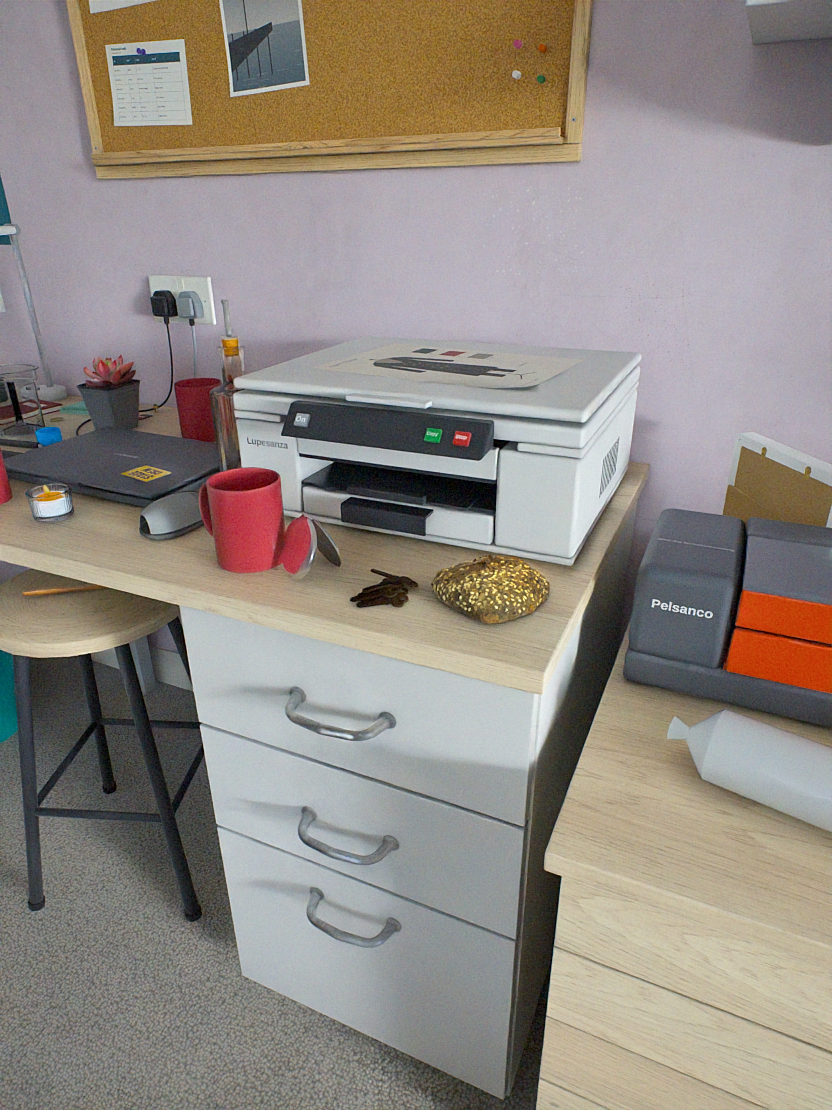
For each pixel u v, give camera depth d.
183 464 1.083
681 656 0.771
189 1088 1.018
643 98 0.968
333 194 1.198
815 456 1.052
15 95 1.383
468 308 1.179
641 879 0.581
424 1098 1.003
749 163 0.948
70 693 1.856
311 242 1.248
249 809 0.929
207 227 1.322
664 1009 0.638
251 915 1.029
